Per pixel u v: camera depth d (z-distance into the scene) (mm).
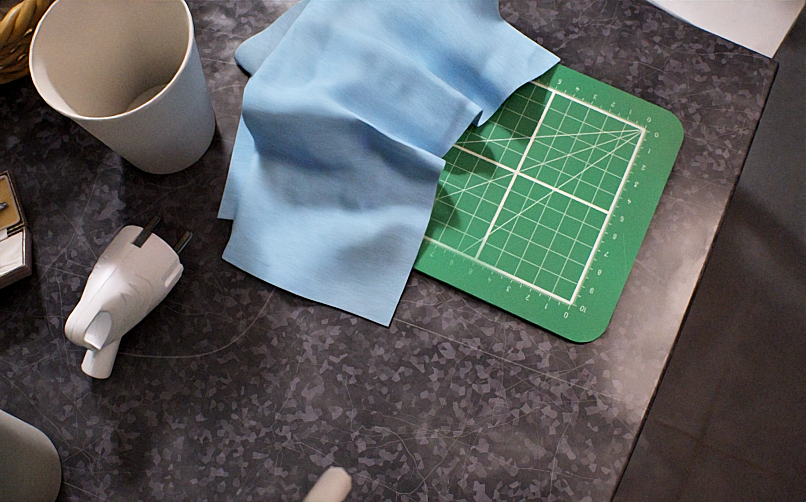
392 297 398
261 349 395
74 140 431
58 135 432
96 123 342
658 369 385
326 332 396
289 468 379
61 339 401
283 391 389
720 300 1201
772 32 525
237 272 407
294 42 408
